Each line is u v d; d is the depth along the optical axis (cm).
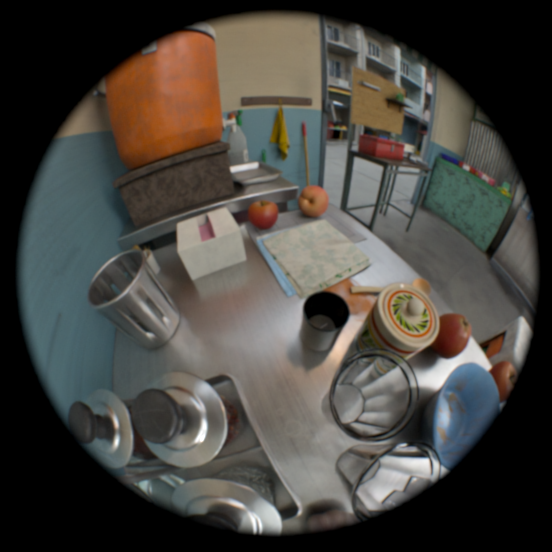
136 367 19.8
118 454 5.7
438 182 182.6
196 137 31.9
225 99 76.9
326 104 96.5
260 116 92.9
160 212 39.3
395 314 14.7
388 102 97.9
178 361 21.3
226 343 23.5
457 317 16.0
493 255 134.8
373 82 82.3
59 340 11.5
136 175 29.4
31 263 8.4
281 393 18.7
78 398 10.4
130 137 24.0
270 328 25.0
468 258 139.2
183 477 9.8
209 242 28.9
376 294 28.0
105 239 30.1
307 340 21.2
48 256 12.1
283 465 12.3
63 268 15.6
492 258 124.6
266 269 33.2
